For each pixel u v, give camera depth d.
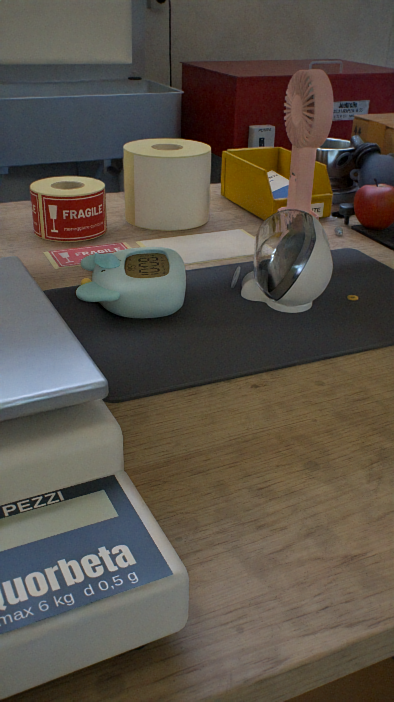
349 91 2.661
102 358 0.634
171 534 0.438
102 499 0.382
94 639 0.326
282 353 0.651
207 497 0.470
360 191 0.970
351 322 0.716
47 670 0.321
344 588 0.402
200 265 0.859
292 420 0.556
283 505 0.465
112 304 0.690
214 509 0.460
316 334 0.689
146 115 2.591
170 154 0.940
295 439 0.533
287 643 0.367
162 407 0.569
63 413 0.404
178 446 0.521
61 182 0.952
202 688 0.342
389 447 0.527
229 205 1.097
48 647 0.314
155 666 0.353
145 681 0.345
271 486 0.482
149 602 0.332
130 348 0.653
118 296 0.677
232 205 1.098
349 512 0.460
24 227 0.974
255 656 0.360
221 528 0.444
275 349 0.658
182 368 0.621
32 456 0.375
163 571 0.337
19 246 0.904
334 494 0.476
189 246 0.916
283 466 0.503
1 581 0.329
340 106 2.673
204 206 0.992
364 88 2.682
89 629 0.321
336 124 2.702
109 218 1.021
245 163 1.041
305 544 0.433
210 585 0.401
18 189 2.960
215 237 0.952
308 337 0.683
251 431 0.541
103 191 0.932
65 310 0.725
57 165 2.983
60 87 2.771
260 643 0.367
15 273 0.529
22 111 2.403
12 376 0.391
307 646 0.366
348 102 2.679
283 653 0.362
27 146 2.465
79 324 0.696
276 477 0.491
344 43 3.287
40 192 0.903
